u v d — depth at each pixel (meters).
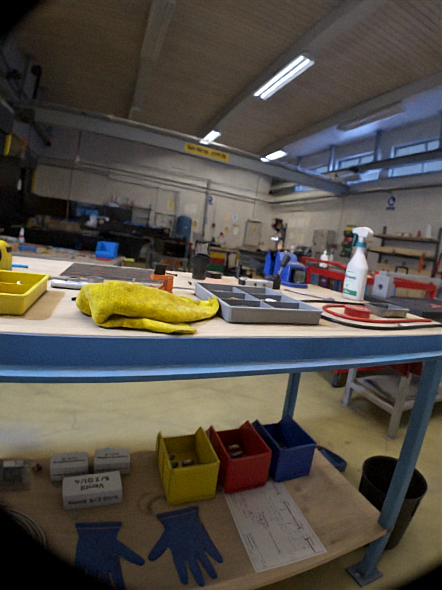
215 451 0.985
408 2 2.865
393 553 0.925
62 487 0.777
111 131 5.086
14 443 1.172
